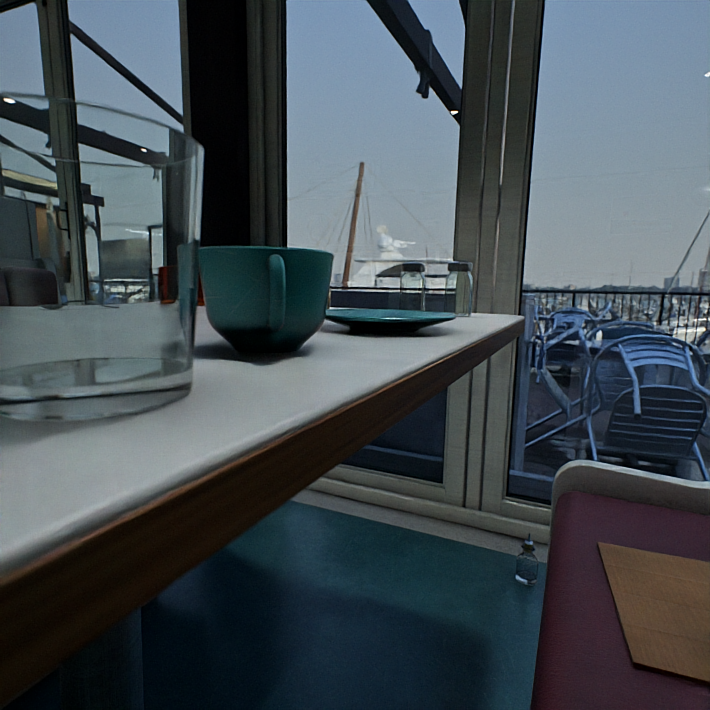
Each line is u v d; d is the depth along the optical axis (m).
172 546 0.111
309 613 1.166
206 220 1.852
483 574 1.338
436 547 1.469
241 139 1.752
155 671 0.991
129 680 0.505
